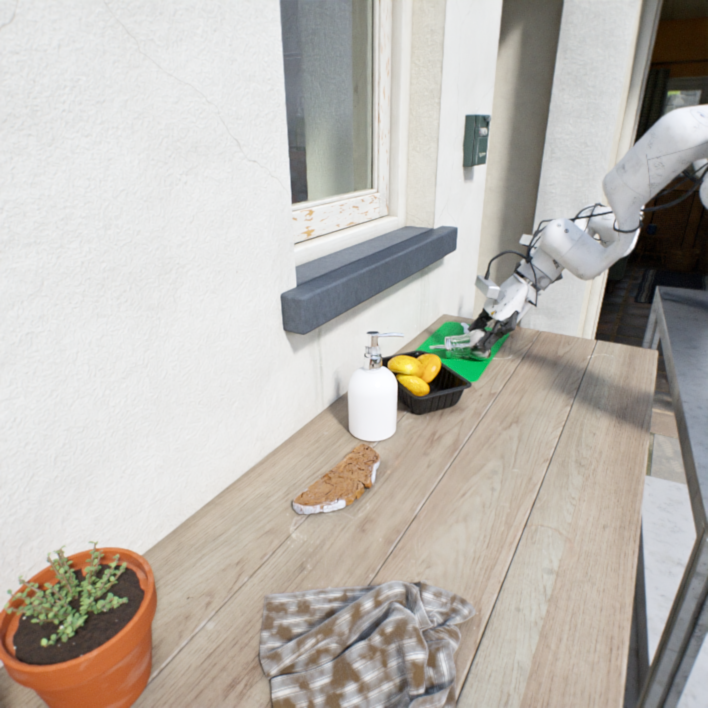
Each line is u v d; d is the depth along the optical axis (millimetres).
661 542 1452
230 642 540
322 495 737
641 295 4362
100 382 552
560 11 2113
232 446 771
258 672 510
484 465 819
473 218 1548
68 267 497
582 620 560
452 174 1323
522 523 698
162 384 629
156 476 650
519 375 1114
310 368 917
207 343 681
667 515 1552
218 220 653
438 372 1053
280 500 747
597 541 667
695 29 4913
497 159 2451
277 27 681
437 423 936
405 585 552
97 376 547
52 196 469
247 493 762
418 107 1217
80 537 571
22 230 454
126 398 586
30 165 450
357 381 854
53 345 501
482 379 1098
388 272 1017
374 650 500
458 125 1293
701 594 699
